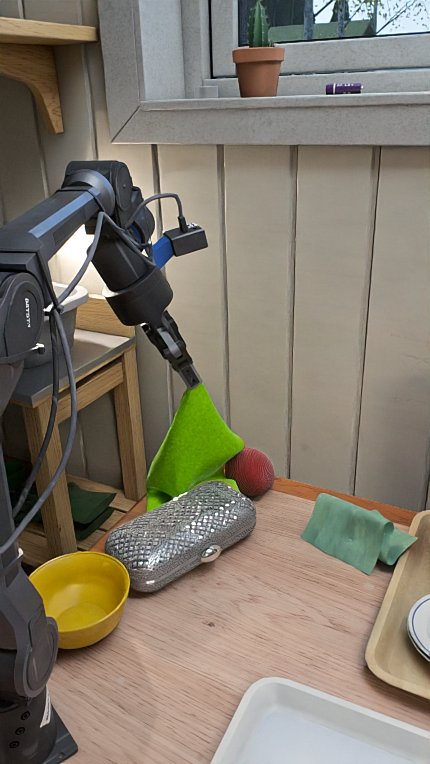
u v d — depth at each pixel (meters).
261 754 0.556
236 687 0.622
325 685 0.621
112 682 0.632
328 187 0.877
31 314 0.460
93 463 1.348
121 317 0.739
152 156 0.990
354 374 0.972
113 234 0.682
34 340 0.465
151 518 0.783
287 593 0.736
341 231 0.893
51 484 0.483
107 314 1.136
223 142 0.909
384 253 0.877
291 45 0.947
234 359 1.068
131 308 0.722
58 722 0.588
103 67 0.953
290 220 0.925
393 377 0.943
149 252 0.712
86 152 1.044
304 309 0.969
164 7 0.941
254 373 1.059
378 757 0.550
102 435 1.299
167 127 0.941
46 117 1.017
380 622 0.664
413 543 0.779
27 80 0.959
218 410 1.128
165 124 0.941
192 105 0.907
